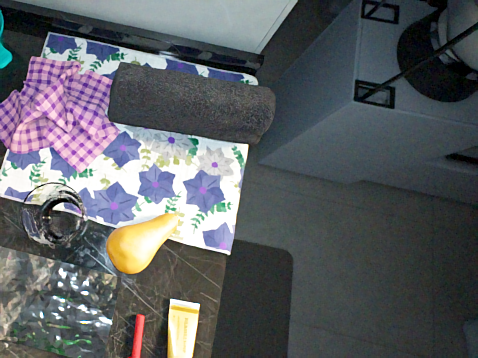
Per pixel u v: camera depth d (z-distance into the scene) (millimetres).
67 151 465
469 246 1327
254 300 1256
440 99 824
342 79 897
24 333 402
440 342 1232
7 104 483
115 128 467
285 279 1281
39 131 473
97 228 440
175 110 405
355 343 1228
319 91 1004
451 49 694
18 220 442
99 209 445
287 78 1277
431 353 1222
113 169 460
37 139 470
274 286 1273
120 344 402
